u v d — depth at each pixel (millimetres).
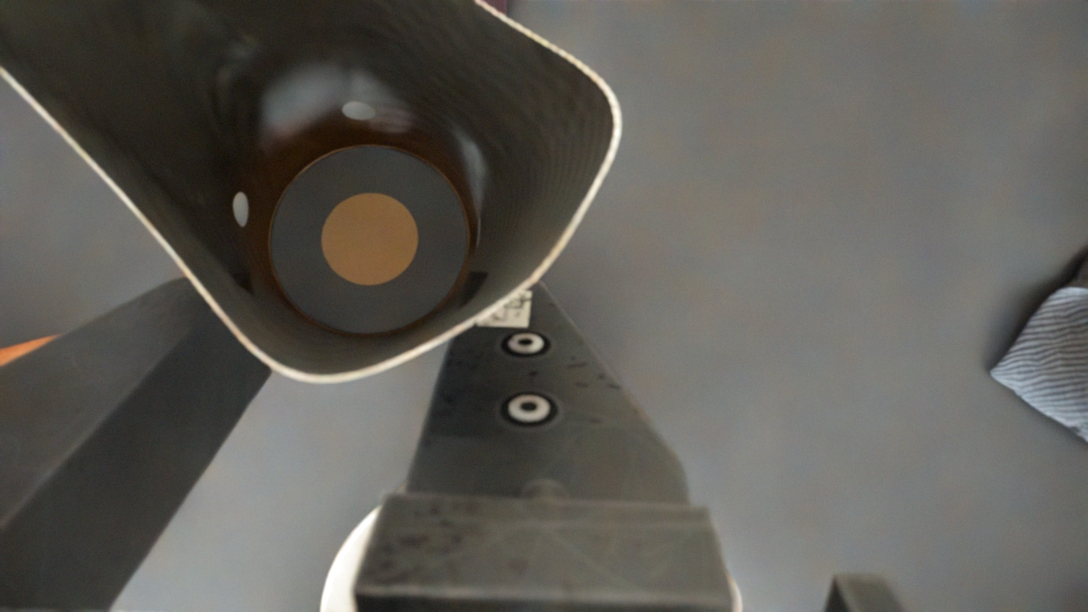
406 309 198
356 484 285
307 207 202
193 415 121
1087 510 257
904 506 264
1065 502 258
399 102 183
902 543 264
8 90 298
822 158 265
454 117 164
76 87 128
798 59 266
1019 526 260
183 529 293
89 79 132
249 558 290
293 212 202
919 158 262
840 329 265
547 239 95
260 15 156
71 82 127
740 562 270
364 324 197
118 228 294
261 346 95
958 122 260
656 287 272
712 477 271
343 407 285
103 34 133
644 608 61
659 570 64
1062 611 258
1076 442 257
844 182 264
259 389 148
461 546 67
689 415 271
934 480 262
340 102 187
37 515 85
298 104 183
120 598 296
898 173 262
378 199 204
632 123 272
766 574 269
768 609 269
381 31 157
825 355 266
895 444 264
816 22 265
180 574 293
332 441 286
